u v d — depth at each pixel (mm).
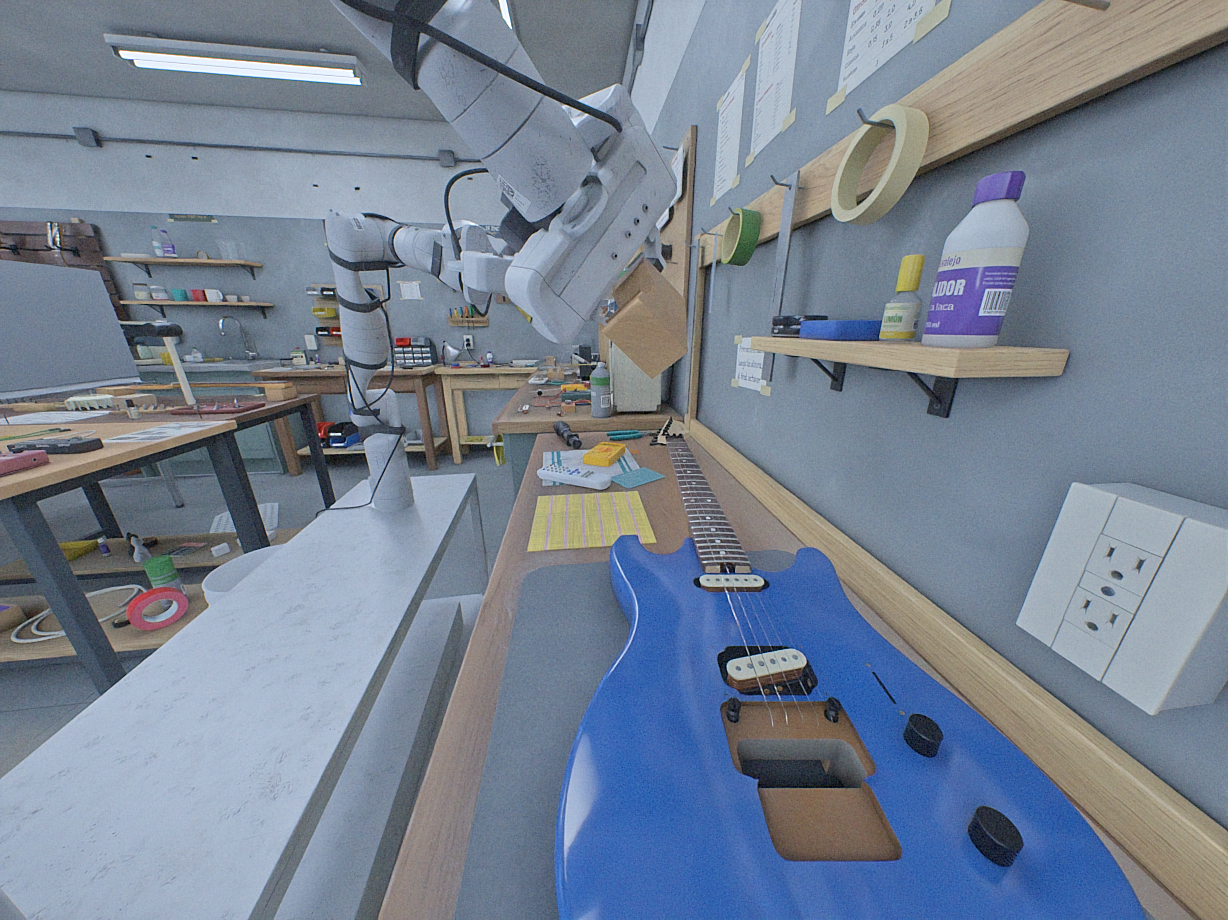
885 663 324
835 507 554
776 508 677
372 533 944
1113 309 262
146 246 2970
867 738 266
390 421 1010
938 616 381
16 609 1341
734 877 201
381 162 2992
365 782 773
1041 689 305
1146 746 255
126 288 3035
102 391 1753
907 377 426
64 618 1005
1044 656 309
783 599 395
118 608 1428
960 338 300
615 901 192
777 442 708
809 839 221
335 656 596
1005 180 274
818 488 591
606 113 276
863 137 410
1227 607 200
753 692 318
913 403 420
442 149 3016
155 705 519
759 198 695
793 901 193
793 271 638
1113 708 270
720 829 219
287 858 381
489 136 263
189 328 3171
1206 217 223
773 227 650
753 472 762
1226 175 216
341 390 2999
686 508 562
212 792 423
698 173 1086
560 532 624
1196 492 230
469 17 224
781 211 624
